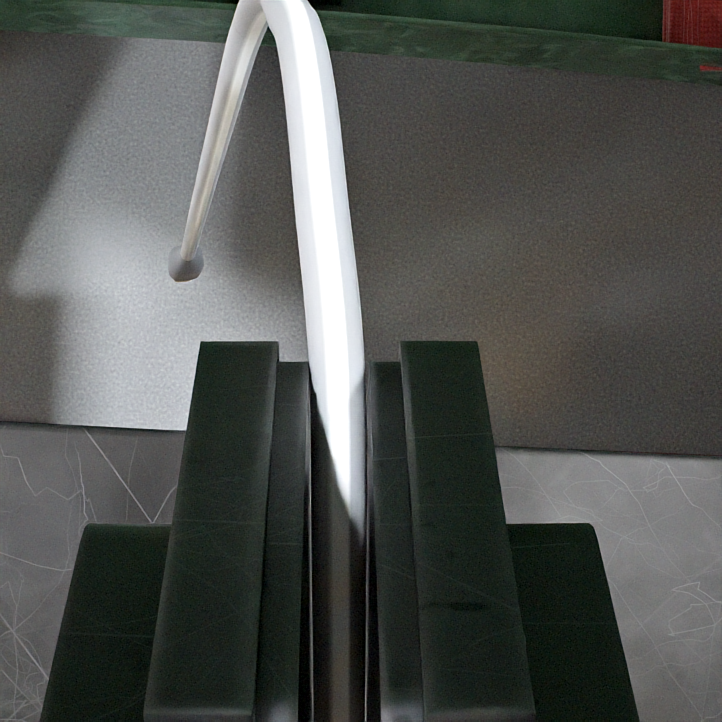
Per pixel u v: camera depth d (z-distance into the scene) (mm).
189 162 1238
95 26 1051
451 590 82
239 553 85
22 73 1224
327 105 112
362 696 113
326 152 110
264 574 86
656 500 338
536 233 1272
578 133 1280
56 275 1221
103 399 1223
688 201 1290
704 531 339
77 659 90
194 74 1241
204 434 96
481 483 91
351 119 1256
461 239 1264
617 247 1281
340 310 105
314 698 113
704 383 1286
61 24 1048
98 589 96
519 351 1267
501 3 1109
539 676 89
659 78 1123
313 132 110
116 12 1014
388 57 1262
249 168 1244
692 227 1290
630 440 1276
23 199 1220
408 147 1261
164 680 76
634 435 1276
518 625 80
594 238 1278
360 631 110
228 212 1241
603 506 336
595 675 89
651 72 1107
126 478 323
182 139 1238
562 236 1275
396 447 97
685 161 1291
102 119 1231
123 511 323
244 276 1240
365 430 106
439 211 1263
